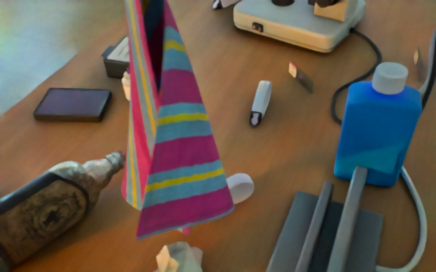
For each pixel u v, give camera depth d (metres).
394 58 0.807
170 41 0.298
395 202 0.566
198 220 0.378
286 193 0.584
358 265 0.490
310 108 0.714
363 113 0.509
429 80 0.577
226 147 0.655
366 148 0.544
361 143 0.541
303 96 0.738
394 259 0.507
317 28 0.812
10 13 2.669
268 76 0.787
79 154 0.659
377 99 0.496
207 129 0.374
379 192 0.579
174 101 0.316
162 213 0.342
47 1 2.776
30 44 2.397
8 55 2.321
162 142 0.315
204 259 0.517
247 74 0.794
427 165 0.611
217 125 0.694
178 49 0.316
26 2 2.772
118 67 0.782
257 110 0.682
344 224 0.444
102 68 0.830
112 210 0.577
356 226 0.527
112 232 0.552
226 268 0.507
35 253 0.536
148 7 0.329
